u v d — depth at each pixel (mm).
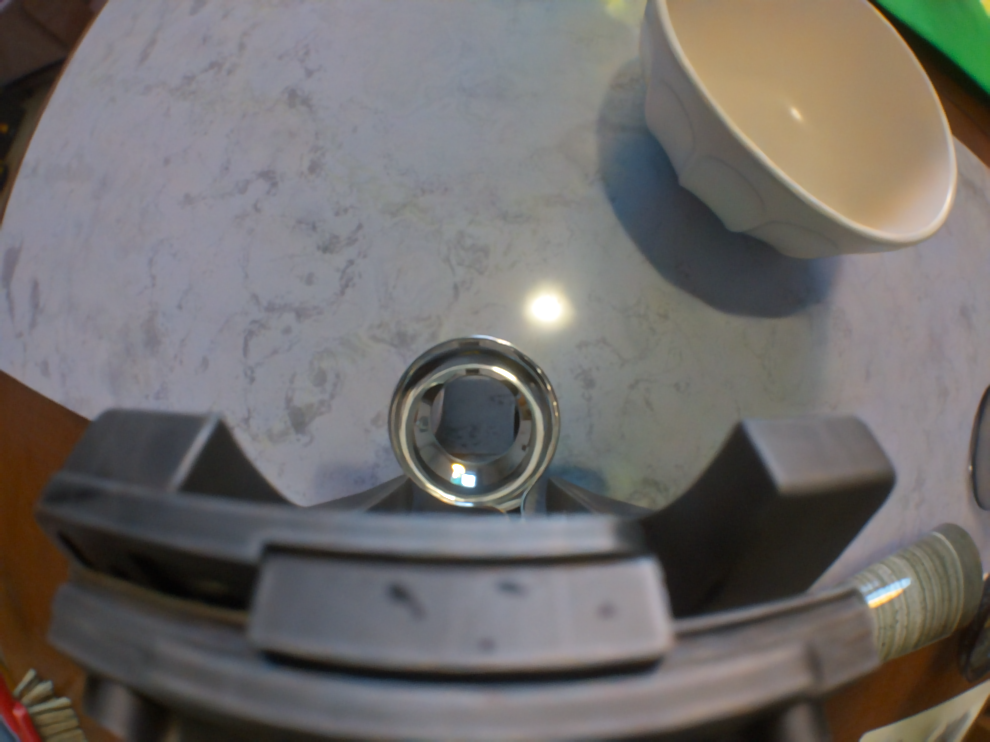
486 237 169
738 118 158
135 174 173
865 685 161
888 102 117
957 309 165
